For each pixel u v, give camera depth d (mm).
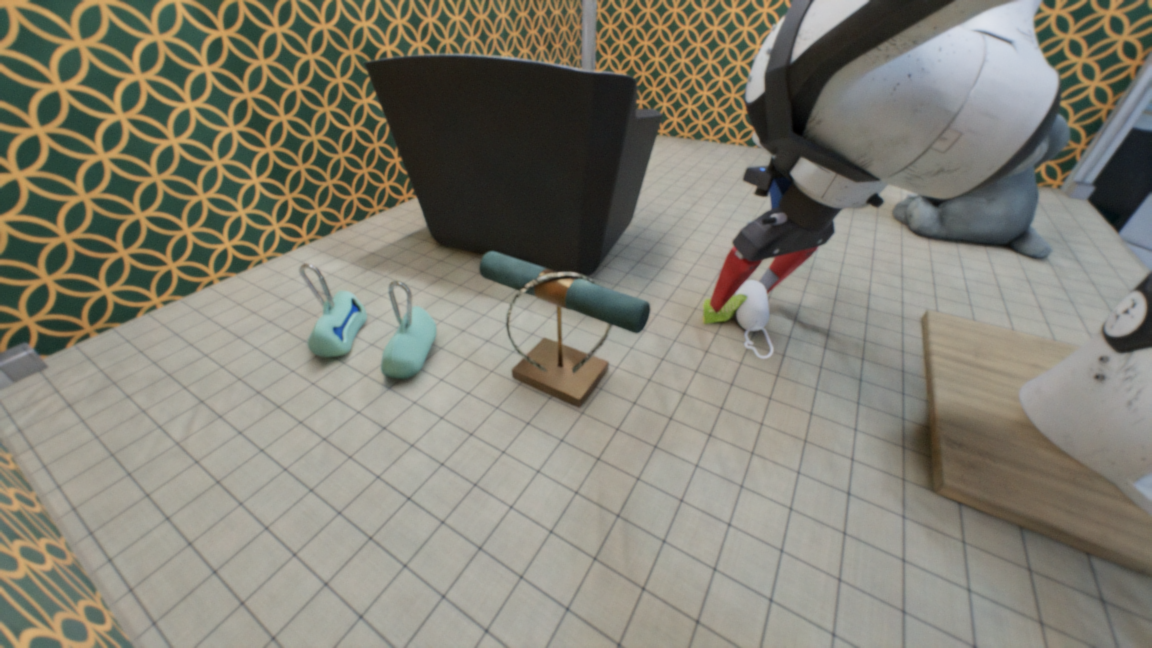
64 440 407
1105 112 804
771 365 475
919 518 334
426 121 543
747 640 273
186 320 560
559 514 342
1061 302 563
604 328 533
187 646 274
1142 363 321
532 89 454
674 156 1100
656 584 300
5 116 427
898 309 556
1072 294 577
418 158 588
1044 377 400
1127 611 280
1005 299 570
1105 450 340
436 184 604
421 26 787
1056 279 608
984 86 248
